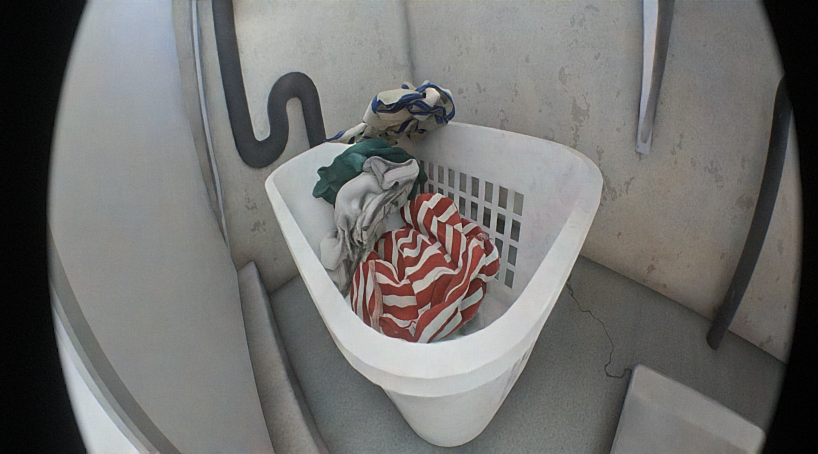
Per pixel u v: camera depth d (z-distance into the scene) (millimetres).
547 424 309
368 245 384
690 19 206
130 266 78
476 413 235
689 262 336
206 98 381
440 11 637
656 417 240
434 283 338
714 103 218
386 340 142
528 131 582
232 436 138
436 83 752
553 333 428
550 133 538
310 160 542
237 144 430
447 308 301
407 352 135
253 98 485
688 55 236
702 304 317
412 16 717
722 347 241
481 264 339
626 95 370
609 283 480
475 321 438
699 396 191
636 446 227
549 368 378
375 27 673
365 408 377
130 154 96
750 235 171
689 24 211
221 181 470
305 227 537
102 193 56
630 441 237
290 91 486
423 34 715
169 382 85
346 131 512
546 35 457
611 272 503
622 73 361
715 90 208
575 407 314
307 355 465
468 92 677
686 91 263
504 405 350
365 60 682
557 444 282
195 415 99
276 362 334
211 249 318
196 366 132
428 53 730
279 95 468
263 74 488
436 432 262
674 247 363
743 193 198
